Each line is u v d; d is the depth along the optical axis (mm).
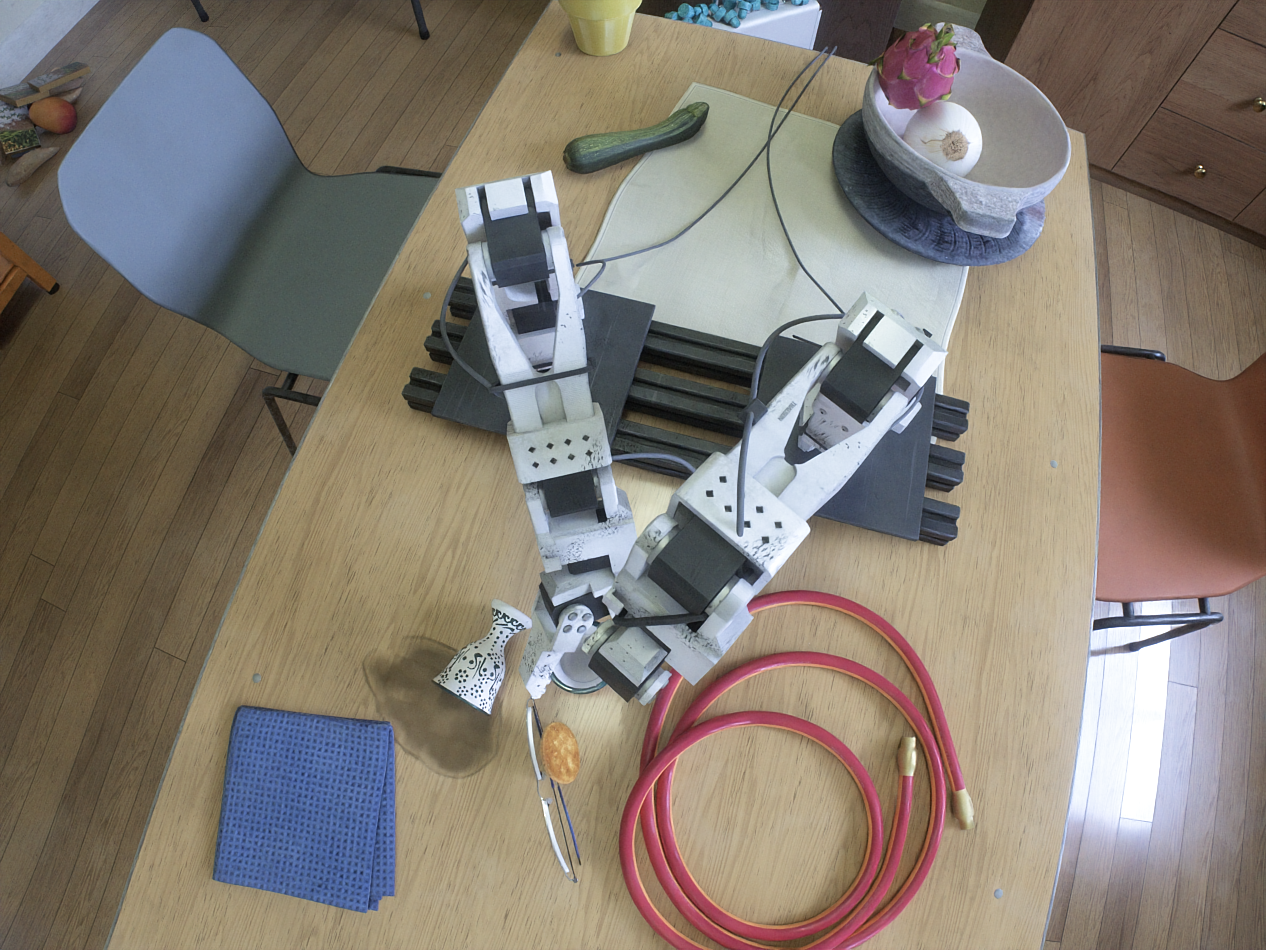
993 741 519
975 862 483
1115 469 918
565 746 499
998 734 521
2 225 1598
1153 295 1582
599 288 666
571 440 370
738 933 456
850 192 686
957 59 575
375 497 583
